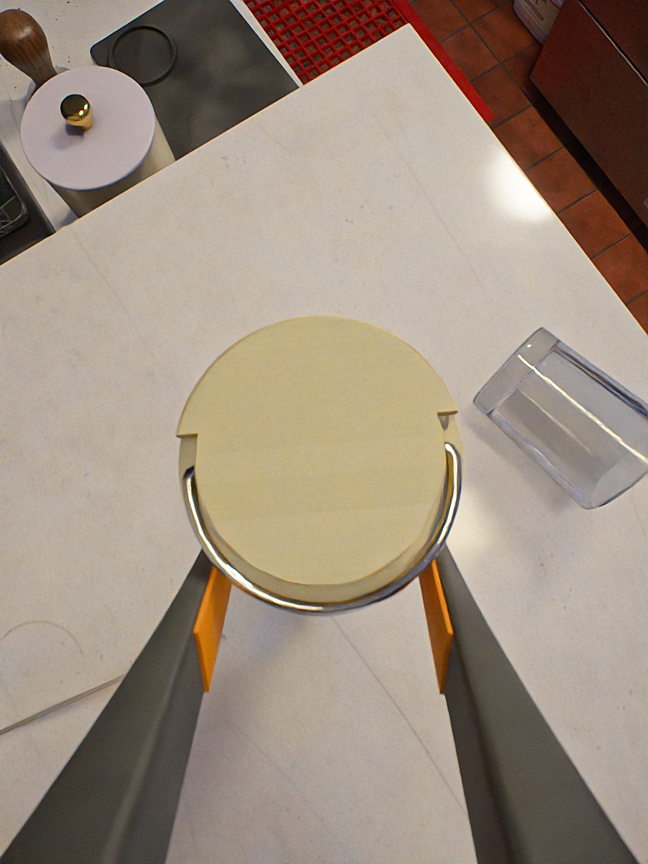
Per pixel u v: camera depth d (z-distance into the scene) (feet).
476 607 0.395
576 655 1.069
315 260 1.195
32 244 1.607
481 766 0.303
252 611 1.094
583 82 4.376
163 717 0.321
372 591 0.409
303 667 1.077
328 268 1.192
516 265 1.184
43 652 1.092
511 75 5.129
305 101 1.250
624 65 3.979
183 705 0.354
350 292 1.183
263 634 1.087
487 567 1.096
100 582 1.109
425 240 1.196
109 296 1.194
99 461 1.144
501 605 1.085
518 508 1.111
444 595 0.410
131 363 1.172
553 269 1.180
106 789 0.282
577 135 4.739
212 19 1.822
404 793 1.041
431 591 0.440
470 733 0.327
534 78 4.805
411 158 1.224
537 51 5.154
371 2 5.265
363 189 1.216
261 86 1.783
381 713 1.062
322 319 0.430
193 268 1.199
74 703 1.077
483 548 1.101
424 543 0.423
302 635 1.086
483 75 5.137
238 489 0.413
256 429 0.419
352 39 5.221
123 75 1.342
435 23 5.218
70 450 1.148
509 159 1.219
